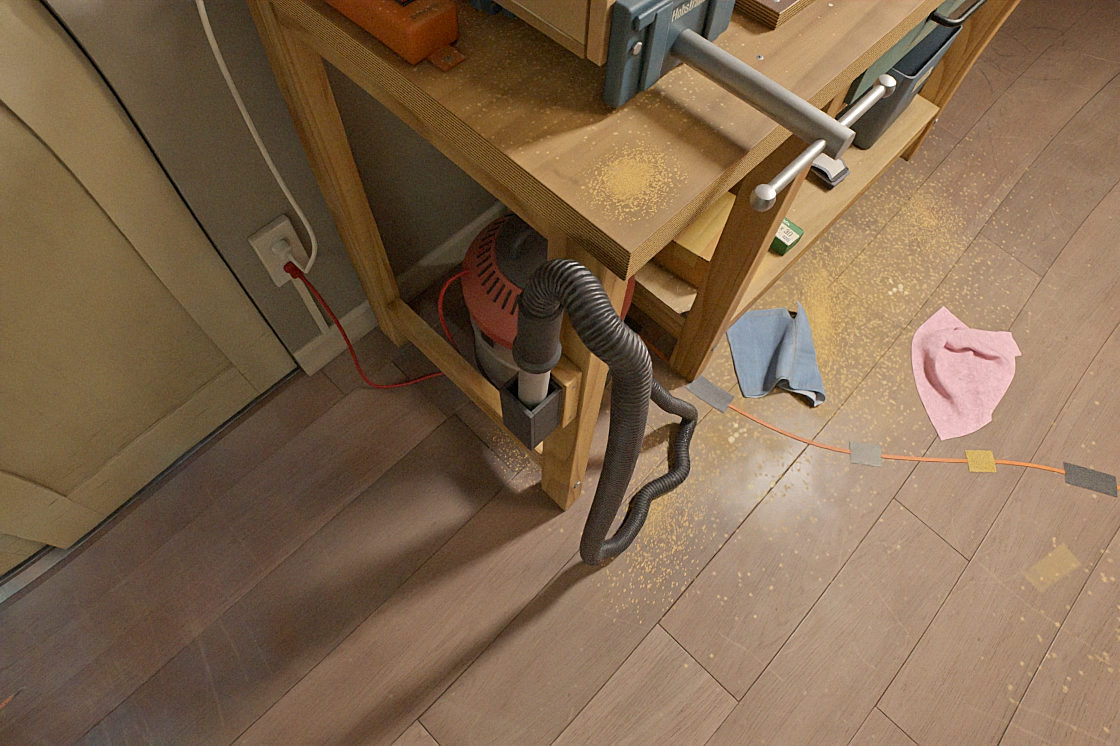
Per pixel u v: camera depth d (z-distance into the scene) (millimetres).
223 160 896
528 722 1090
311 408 1343
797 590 1199
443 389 1370
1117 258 1577
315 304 1238
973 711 1104
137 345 1022
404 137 1136
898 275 1534
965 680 1126
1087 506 1280
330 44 597
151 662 1110
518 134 504
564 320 663
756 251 980
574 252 555
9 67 660
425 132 632
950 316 1482
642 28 451
